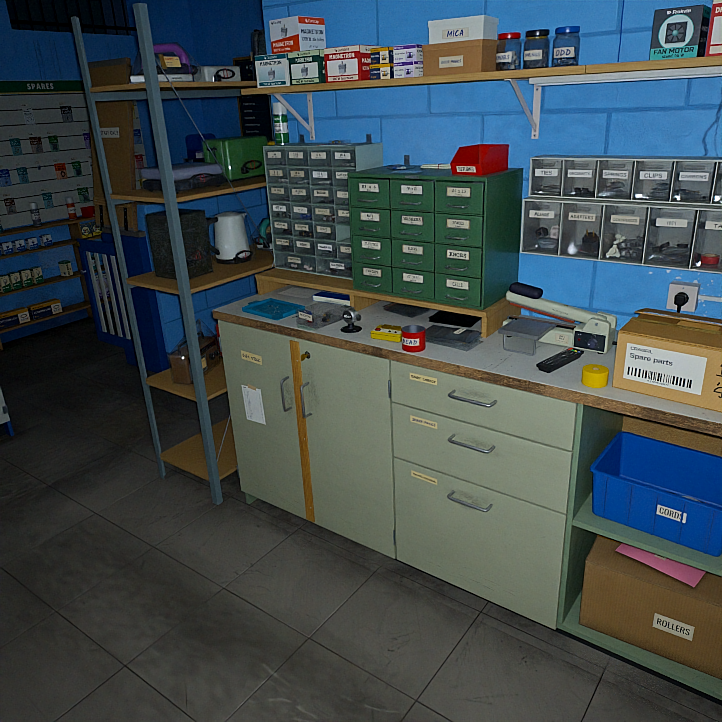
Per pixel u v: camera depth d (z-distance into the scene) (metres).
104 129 3.688
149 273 2.651
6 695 1.870
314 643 1.999
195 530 2.560
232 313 2.319
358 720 1.744
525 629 2.012
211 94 2.756
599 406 1.571
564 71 1.597
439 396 1.873
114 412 3.597
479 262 1.902
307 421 2.269
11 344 4.749
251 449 2.532
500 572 1.959
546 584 1.867
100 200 3.811
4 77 4.442
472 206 1.855
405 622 2.061
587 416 1.685
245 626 2.077
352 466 2.205
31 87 4.576
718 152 1.672
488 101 1.992
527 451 1.753
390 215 2.163
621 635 1.837
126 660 1.970
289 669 1.911
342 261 2.557
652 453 1.868
